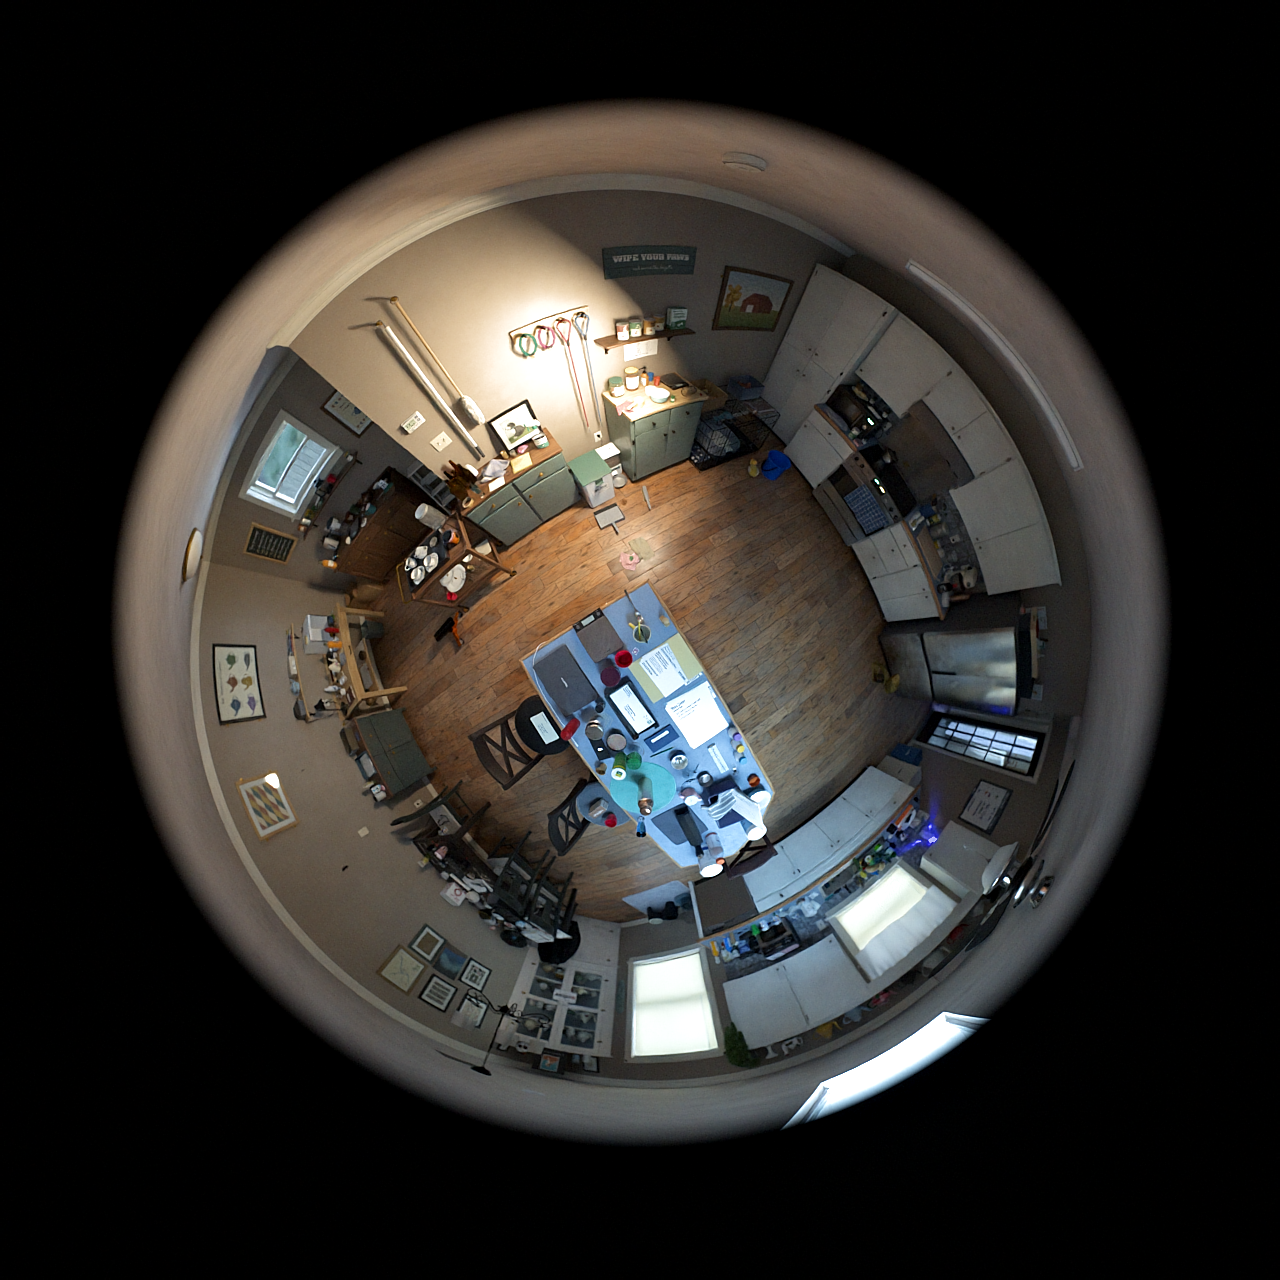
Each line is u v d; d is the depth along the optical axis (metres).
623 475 2.188
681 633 1.201
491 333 0.540
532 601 2.140
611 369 1.173
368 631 1.950
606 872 1.920
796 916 0.941
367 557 1.581
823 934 0.646
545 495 1.784
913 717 2.031
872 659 2.098
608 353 1.022
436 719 2.049
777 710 2.069
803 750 2.034
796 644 2.113
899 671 1.840
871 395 1.047
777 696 2.080
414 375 0.487
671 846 1.109
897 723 2.032
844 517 1.943
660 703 1.177
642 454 1.785
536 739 1.412
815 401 1.424
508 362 0.775
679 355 1.214
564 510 2.203
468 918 0.936
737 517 2.200
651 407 1.332
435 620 2.127
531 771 2.023
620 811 1.375
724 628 2.124
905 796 1.170
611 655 1.194
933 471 0.965
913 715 2.033
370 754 1.245
